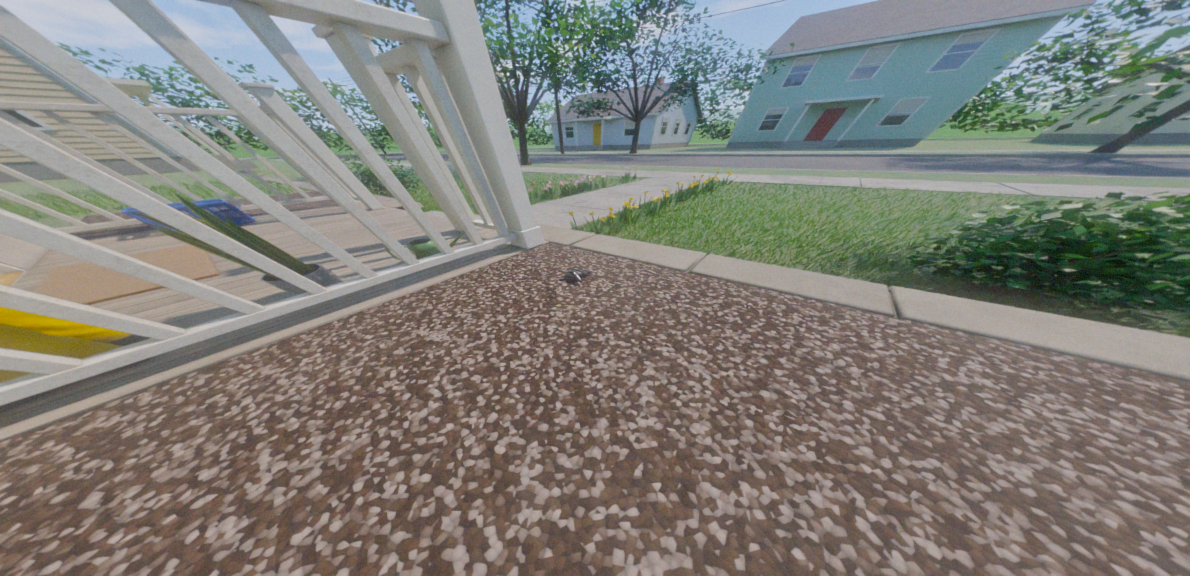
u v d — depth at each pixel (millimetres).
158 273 453
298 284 614
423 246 953
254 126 432
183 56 352
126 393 500
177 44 344
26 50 288
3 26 275
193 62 360
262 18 376
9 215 337
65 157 338
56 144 1202
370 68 483
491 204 874
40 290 875
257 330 664
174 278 469
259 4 368
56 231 369
